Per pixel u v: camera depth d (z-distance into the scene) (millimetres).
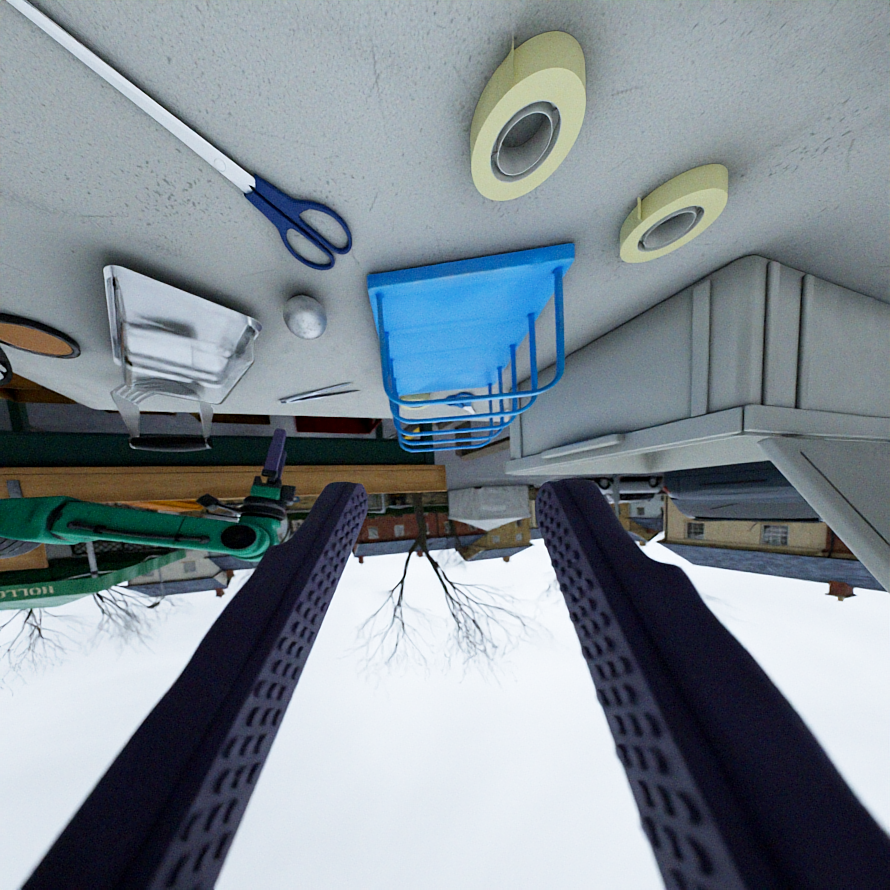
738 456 520
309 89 139
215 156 160
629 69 137
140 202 185
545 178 169
